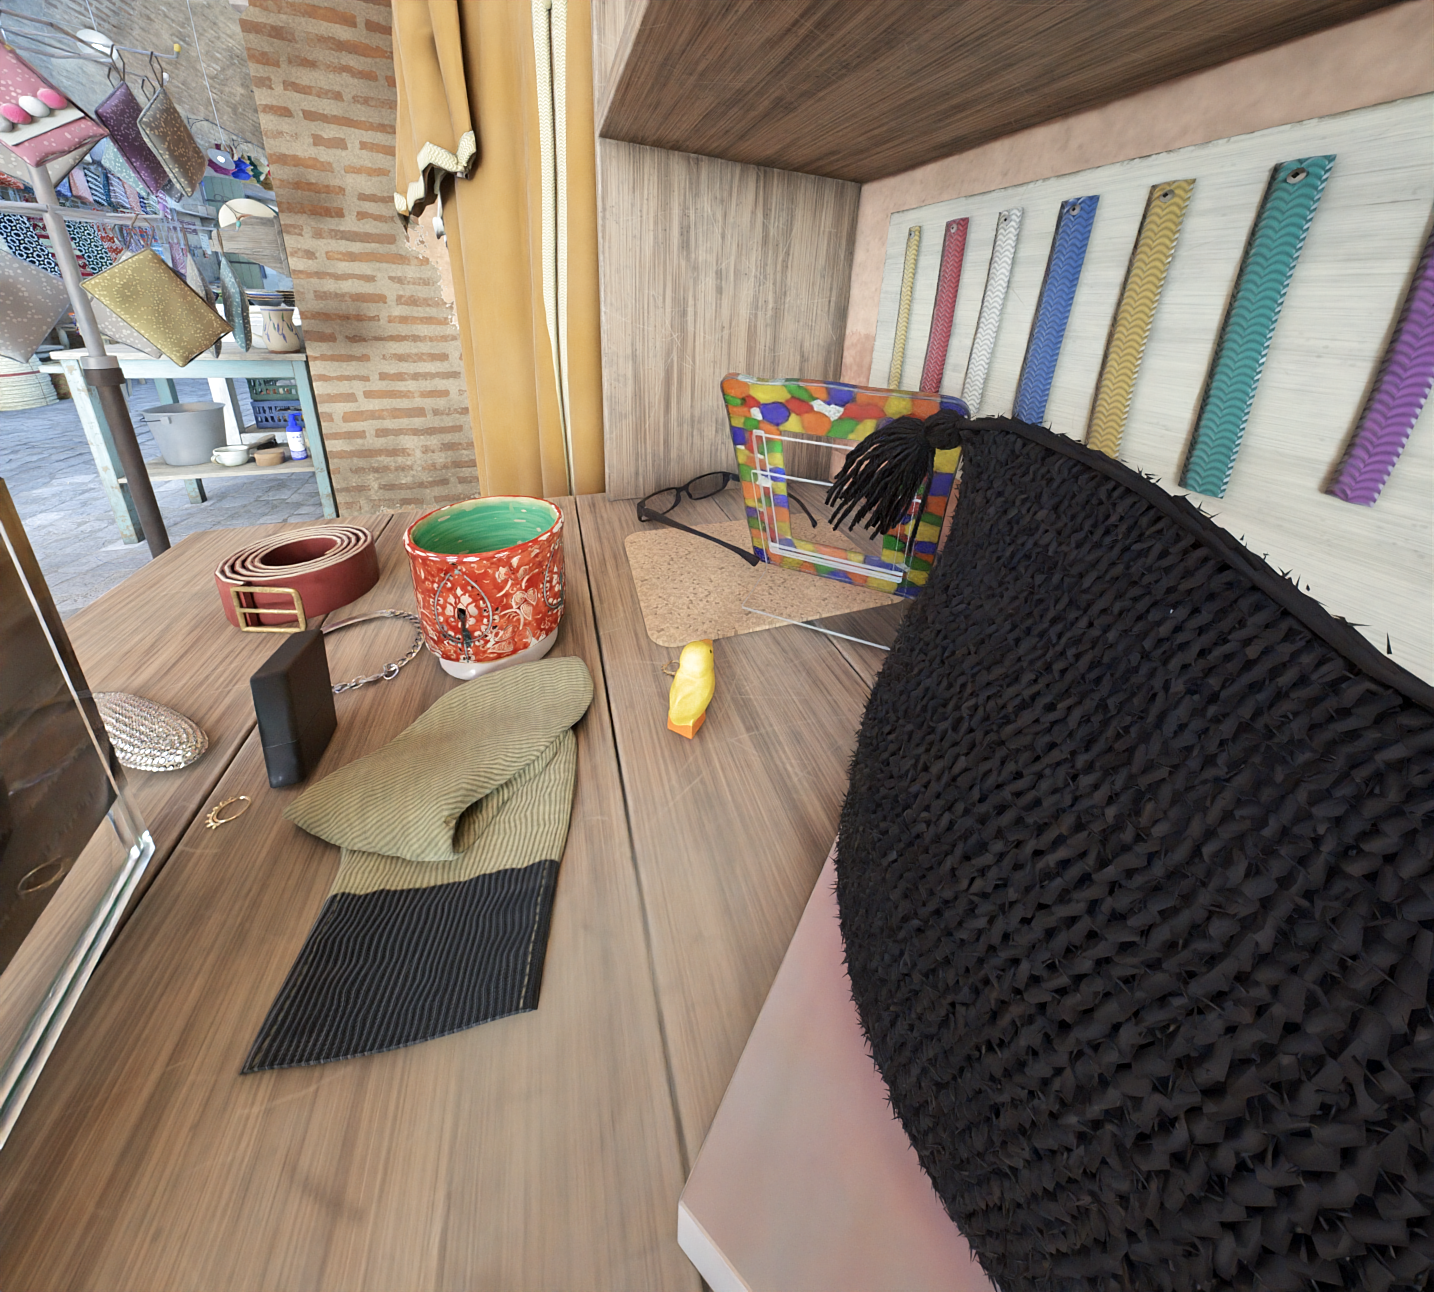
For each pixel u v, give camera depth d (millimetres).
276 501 2235
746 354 552
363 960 161
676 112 368
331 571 331
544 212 654
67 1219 117
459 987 156
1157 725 90
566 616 344
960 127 366
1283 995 66
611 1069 144
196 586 354
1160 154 278
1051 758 95
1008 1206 86
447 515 307
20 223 4021
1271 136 236
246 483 2408
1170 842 80
